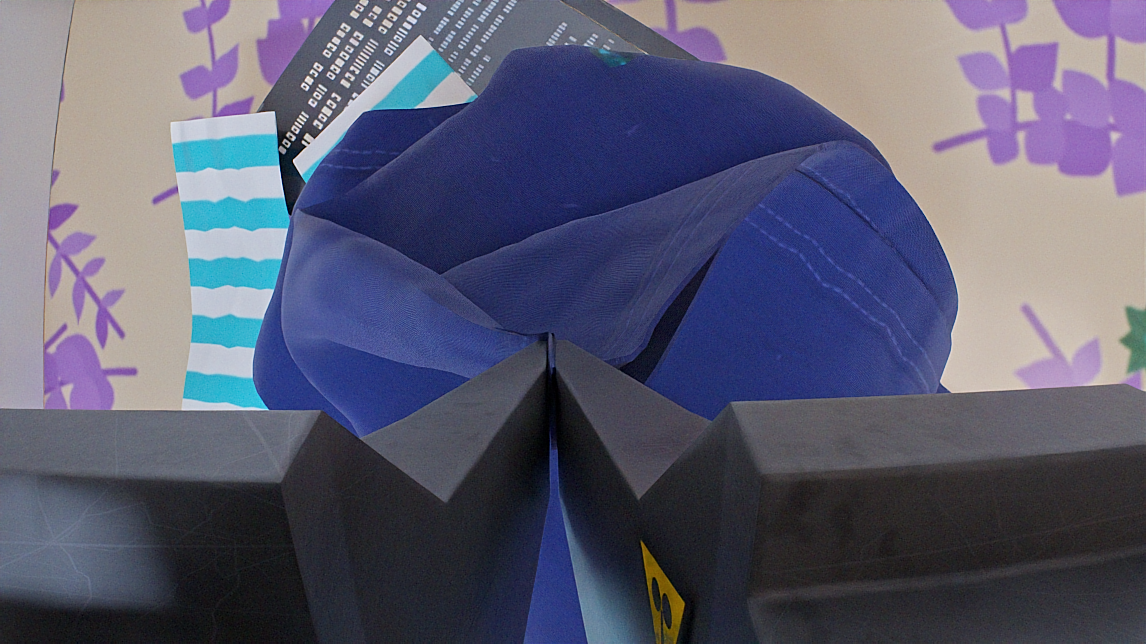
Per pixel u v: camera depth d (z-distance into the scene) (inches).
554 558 6.77
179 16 11.77
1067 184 8.81
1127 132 8.63
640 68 7.30
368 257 5.46
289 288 6.45
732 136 7.05
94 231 11.97
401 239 7.97
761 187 5.20
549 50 7.48
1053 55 8.87
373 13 8.92
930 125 9.23
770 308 6.93
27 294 11.78
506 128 7.37
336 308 5.80
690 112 7.13
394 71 8.72
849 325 6.85
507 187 7.28
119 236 11.83
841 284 6.86
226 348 9.87
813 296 6.88
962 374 9.06
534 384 3.39
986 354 9.00
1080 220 8.76
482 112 7.50
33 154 11.80
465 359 4.75
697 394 6.85
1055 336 8.81
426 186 7.75
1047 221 8.87
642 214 6.04
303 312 6.31
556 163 7.21
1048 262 8.85
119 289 11.79
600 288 5.65
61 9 12.10
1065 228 8.81
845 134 6.96
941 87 9.21
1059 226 8.83
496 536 2.73
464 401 3.09
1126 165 8.63
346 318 5.76
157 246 11.64
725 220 5.00
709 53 9.87
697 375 6.90
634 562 2.22
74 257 12.06
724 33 9.83
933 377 7.34
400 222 7.97
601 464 2.64
